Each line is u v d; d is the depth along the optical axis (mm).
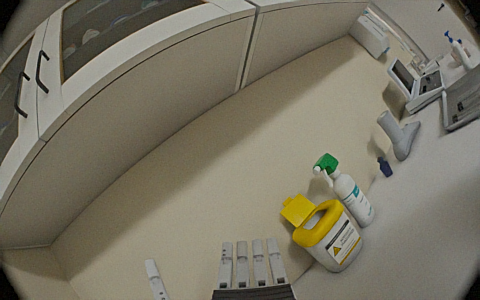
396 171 441
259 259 188
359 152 571
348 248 319
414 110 550
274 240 214
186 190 457
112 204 409
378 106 672
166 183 454
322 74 663
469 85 215
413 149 422
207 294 372
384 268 218
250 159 507
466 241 85
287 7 330
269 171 503
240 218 453
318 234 317
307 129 564
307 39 558
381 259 245
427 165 308
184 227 426
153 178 453
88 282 307
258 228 451
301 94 607
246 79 533
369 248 304
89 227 371
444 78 413
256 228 450
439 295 71
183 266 391
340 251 314
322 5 392
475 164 135
